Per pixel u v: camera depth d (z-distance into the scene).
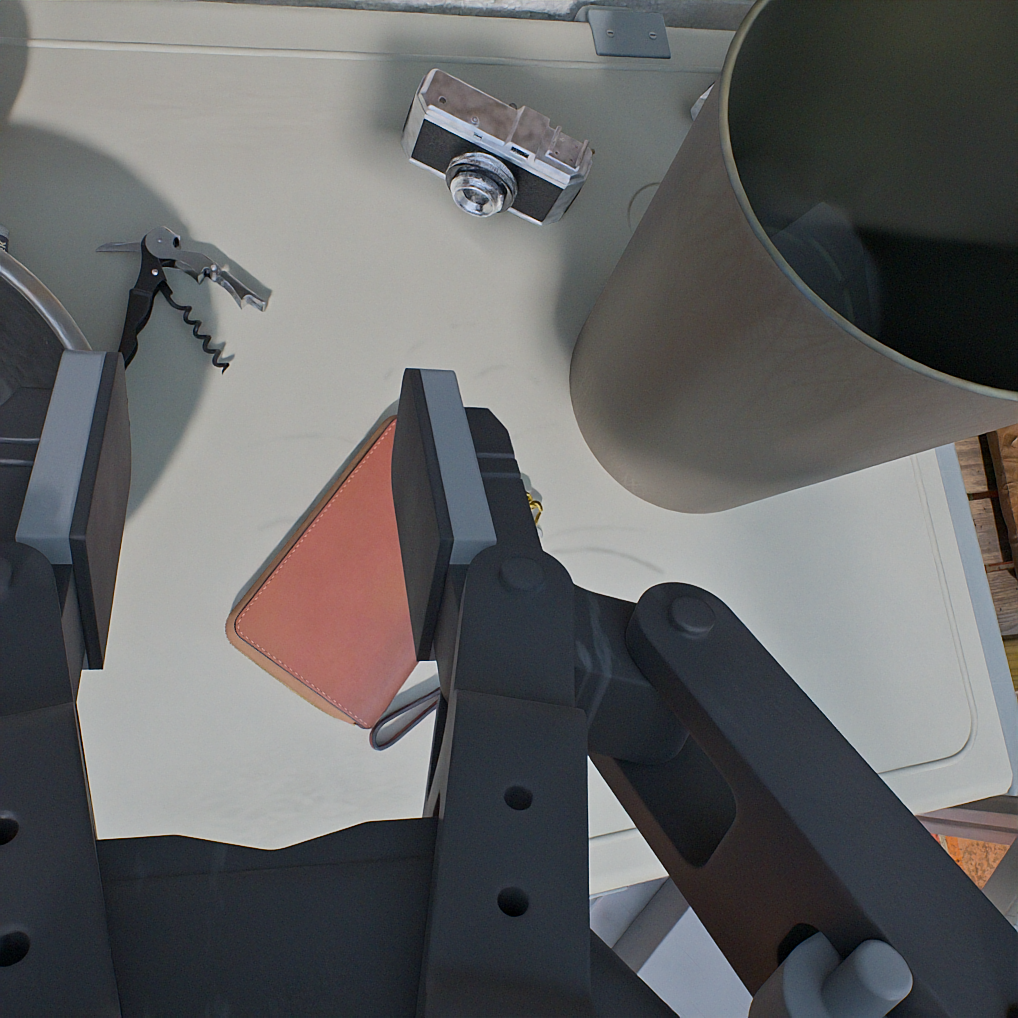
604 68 0.694
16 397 0.121
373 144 0.631
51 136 0.572
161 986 0.070
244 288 0.571
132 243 0.564
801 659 0.642
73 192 0.569
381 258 0.616
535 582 0.105
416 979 0.074
